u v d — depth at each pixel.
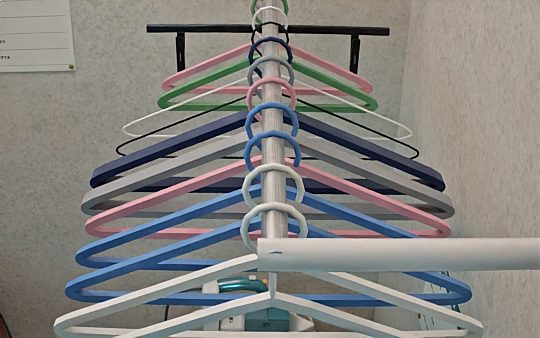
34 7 1.213
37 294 1.560
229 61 1.277
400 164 0.871
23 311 1.588
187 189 0.769
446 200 0.845
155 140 1.359
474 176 0.856
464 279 0.889
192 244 0.674
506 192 0.738
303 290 1.554
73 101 1.314
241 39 1.255
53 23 1.230
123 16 1.229
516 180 0.708
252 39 0.853
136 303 0.642
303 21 1.239
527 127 0.677
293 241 0.493
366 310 1.587
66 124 1.338
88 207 0.836
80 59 1.270
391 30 1.247
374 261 0.489
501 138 0.756
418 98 1.172
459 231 0.919
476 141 0.849
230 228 0.666
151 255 0.683
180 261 0.757
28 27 1.233
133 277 1.533
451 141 0.965
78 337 0.665
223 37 1.253
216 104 1.015
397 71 1.289
